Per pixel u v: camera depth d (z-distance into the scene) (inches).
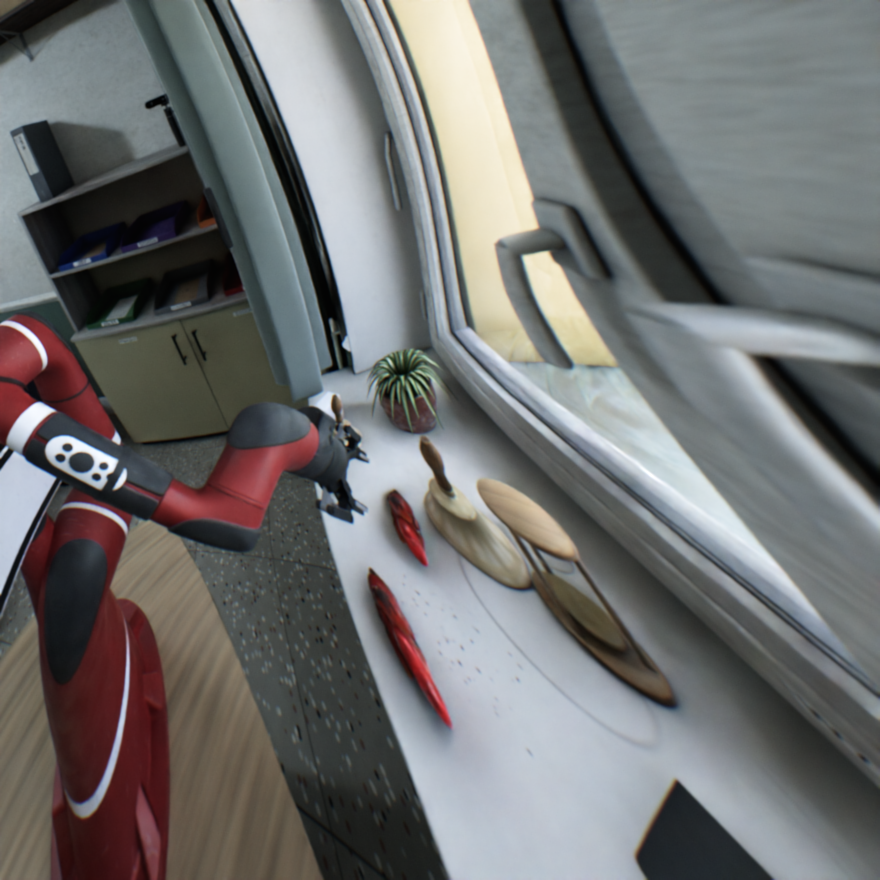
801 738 16.19
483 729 16.65
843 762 15.91
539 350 11.79
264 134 39.25
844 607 11.63
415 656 17.02
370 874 31.01
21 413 18.60
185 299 72.84
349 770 33.08
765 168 7.44
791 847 15.10
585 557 19.08
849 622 11.80
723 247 9.18
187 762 20.73
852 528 8.11
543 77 9.68
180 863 19.47
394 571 19.70
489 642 17.79
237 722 20.81
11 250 95.81
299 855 18.59
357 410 30.09
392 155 31.30
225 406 68.90
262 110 45.12
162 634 24.01
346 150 32.69
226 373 67.57
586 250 10.49
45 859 21.17
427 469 22.82
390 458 24.27
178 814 20.09
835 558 10.93
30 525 20.63
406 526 19.84
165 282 82.02
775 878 14.85
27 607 49.14
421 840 31.16
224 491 14.84
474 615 18.29
